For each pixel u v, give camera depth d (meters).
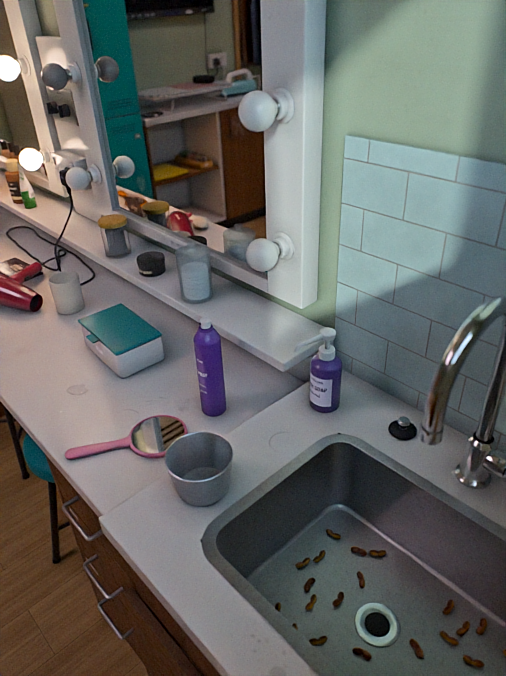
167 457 0.810
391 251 0.875
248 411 1.110
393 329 0.940
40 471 1.430
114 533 0.779
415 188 0.796
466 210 0.751
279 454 0.896
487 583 0.792
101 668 1.443
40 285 1.625
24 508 1.902
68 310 1.463
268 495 0.835
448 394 0.588
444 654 0.759
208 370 1.032
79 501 1.116
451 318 0.842
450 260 0.802
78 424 1.097
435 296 0.847
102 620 1.553
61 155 1.521
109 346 1.195
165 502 0.822
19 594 1.631
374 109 0.803
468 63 0.679
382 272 0.907
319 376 0.933
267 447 0.911
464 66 0.684
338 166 0.896
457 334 0.586
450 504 0.797
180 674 0.830
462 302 0.816
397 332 0.936
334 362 0.929
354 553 0.898
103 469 0.992
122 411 1.126
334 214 0.945
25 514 1.880
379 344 0.980
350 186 0.883
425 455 0.882
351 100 0.826
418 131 0.766
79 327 1.413
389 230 0.861
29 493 1.958
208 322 0.994
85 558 1.361
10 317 1.471
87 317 1.305
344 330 1.034
